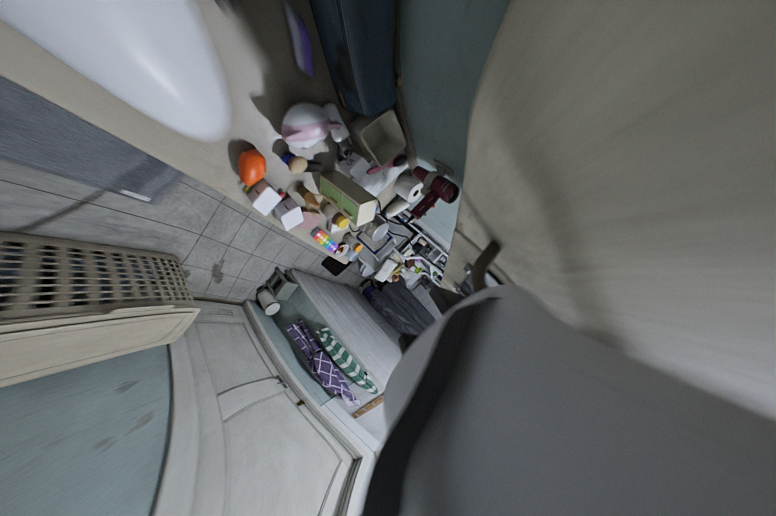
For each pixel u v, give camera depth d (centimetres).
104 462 68.5
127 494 67.4
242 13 25.6
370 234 66.8
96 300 66.4
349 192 53.4
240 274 163.7
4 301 66.6
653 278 5.5
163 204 82.8
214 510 76.5
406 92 43.3
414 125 56.9
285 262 206.2
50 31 10.5
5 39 22.3
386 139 62.9
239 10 25.5
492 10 26.3
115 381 77.8
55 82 23.4
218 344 122.0
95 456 68.7
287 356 182.6
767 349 6.0
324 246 88.3
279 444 99.7
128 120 25.2
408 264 185.9
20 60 22.7
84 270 74.1
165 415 76.8
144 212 81.8
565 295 8.3
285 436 105.9
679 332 6.6
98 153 69.6
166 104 11.7
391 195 96.3
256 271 179.9
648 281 5.6
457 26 28.9
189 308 80.4
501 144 5.3
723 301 5.4
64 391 73.9
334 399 177.8
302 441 111.3
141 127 25.7
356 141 54.7
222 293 155.8
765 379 6.8
